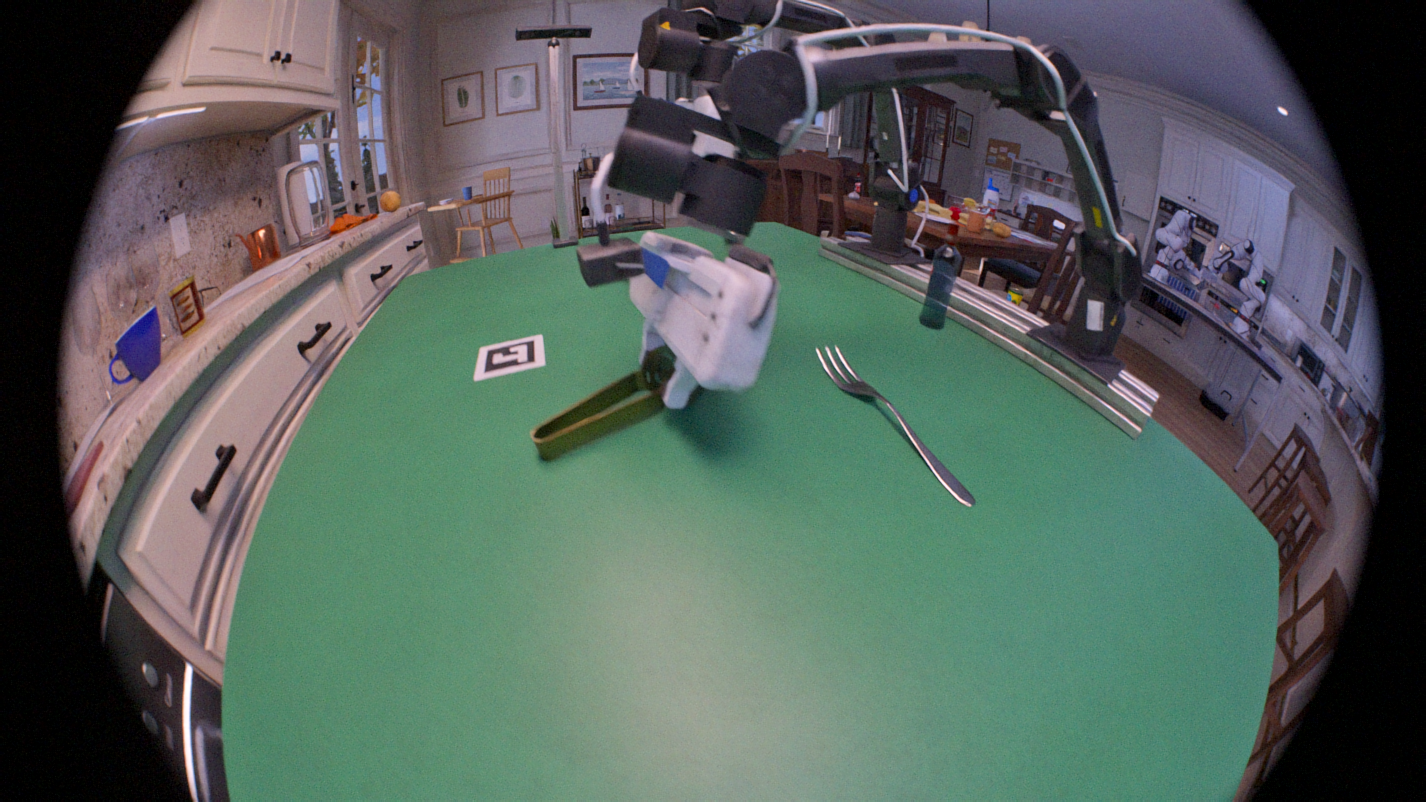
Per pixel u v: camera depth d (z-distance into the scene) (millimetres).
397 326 515
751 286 238
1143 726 93
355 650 145
